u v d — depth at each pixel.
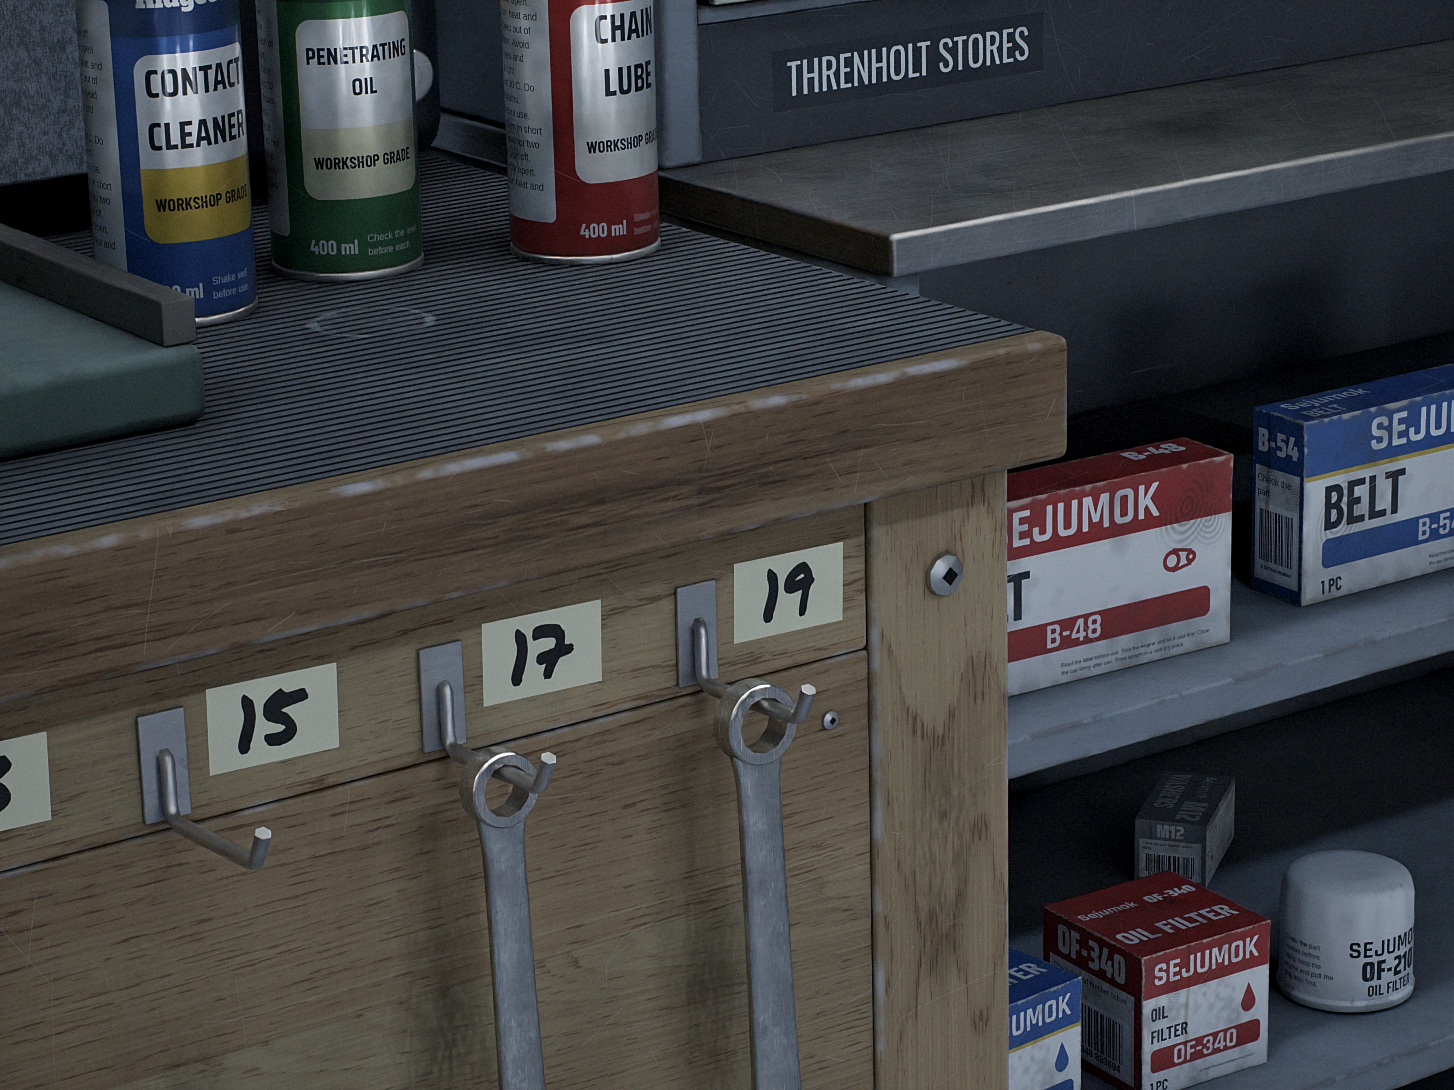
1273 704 2.494
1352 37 2.040
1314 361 2.443
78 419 1.346
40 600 1.236
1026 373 1.463
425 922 1.391
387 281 1.592
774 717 1.396
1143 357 2.354
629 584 1.409
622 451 1.359
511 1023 1.367
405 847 1.378
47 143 1.666
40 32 1.652
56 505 1.282
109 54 1.489
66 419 1.344
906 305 1.527
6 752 1.272
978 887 1.545
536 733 1.403
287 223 1.591
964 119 1.897
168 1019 1.335
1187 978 1.947
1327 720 2.491
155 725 1.302
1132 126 1.871
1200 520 1.881
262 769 1.334
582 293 1.562
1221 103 1.923
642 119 1.604
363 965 1.379
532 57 1.588
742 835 1.415
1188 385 2.382
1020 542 1.822
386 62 1.572
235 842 1.334
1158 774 2.404
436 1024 1.404
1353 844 2.282
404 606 1.320
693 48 1.788
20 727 1.274
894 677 1.492
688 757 1.445
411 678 1.362
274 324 1.523
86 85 1.504
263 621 1.287
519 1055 1.371
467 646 1.373
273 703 1.330
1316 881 2.046
